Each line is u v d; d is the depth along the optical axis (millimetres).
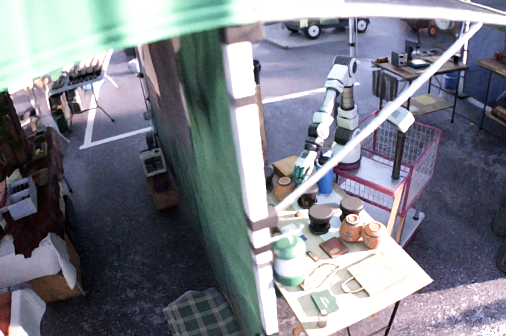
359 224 1656
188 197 2588
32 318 1612
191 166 1834
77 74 4352
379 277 1495
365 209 2774
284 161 2223
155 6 492
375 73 3712
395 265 1534
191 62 1077
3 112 2432
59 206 2402
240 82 622
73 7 443
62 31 457
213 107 935
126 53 7953
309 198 1899
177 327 1658
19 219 2100
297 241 907
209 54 819
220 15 534
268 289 958
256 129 683
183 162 2139
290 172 2125
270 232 1823
